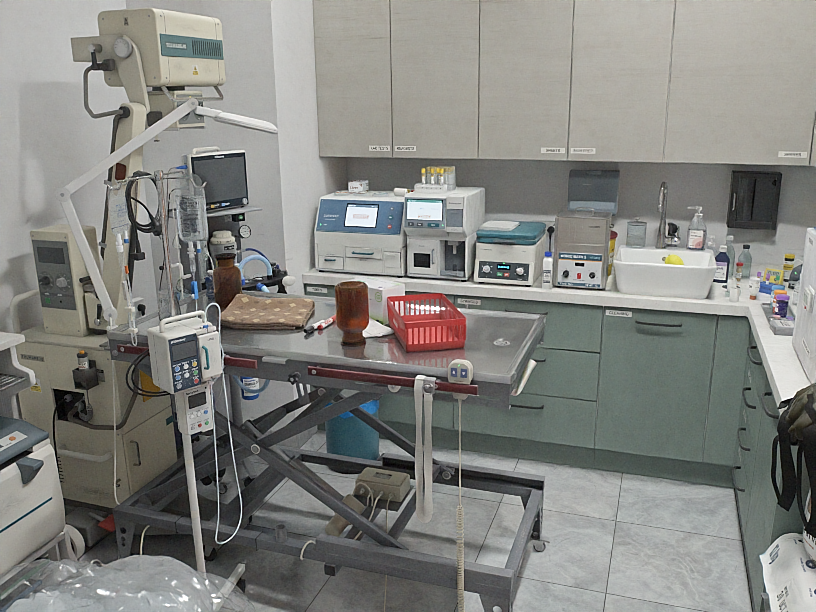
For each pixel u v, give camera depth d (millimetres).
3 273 2906
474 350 2324
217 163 3108
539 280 3509
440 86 3468
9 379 2440
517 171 3813
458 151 3524
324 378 2290
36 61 2971
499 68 3359
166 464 3097
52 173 3102
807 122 3016
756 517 2503
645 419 3339
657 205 3311
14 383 2353
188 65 2742
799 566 1970
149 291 3769
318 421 2404
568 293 3279
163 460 3075
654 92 3175
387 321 2604
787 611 1881
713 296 3199
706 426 3257
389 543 2414
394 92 3547
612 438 3415
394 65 3512
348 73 3596
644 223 3445
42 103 3019
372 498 2802
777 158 3089
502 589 2265
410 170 3998
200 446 3215
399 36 3467
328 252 3671
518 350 2317
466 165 3891
